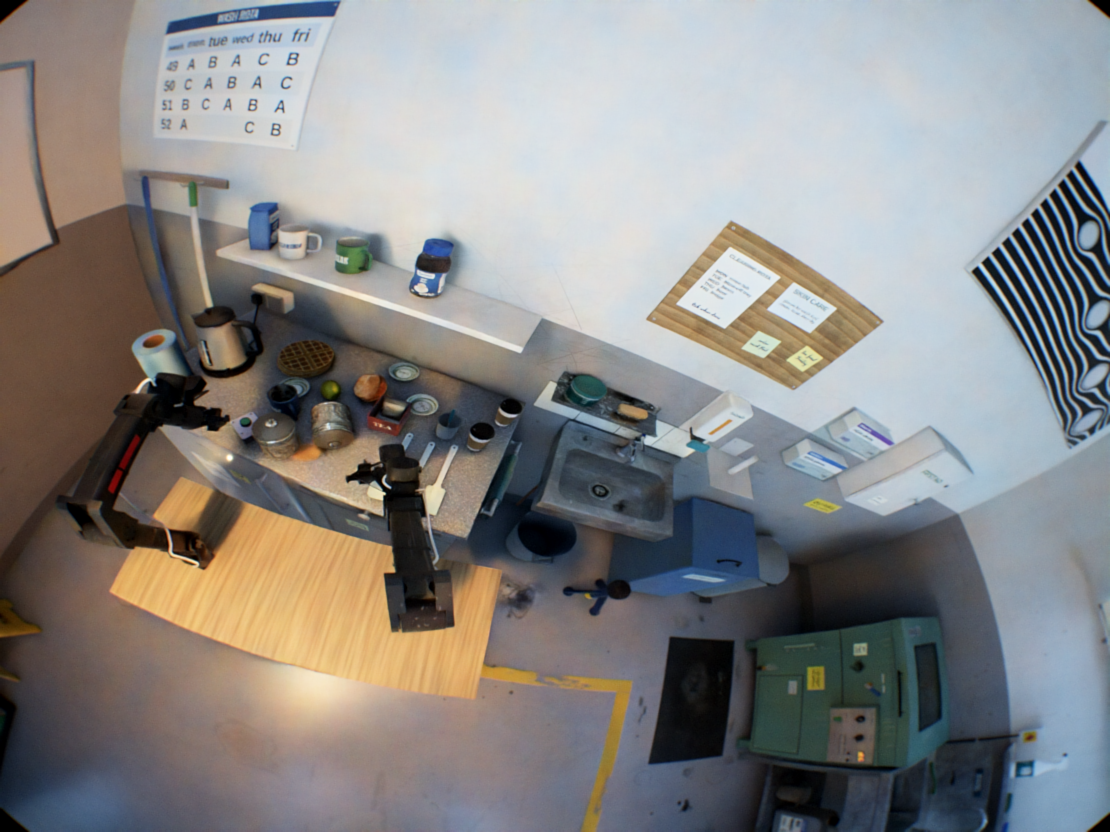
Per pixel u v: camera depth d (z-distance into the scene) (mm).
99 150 378
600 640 1496
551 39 357
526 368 1107
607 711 1213
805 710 1048
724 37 299
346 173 641
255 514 689
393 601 385
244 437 723
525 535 1792
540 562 1451
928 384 829
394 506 581
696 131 490
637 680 1377
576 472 1314
